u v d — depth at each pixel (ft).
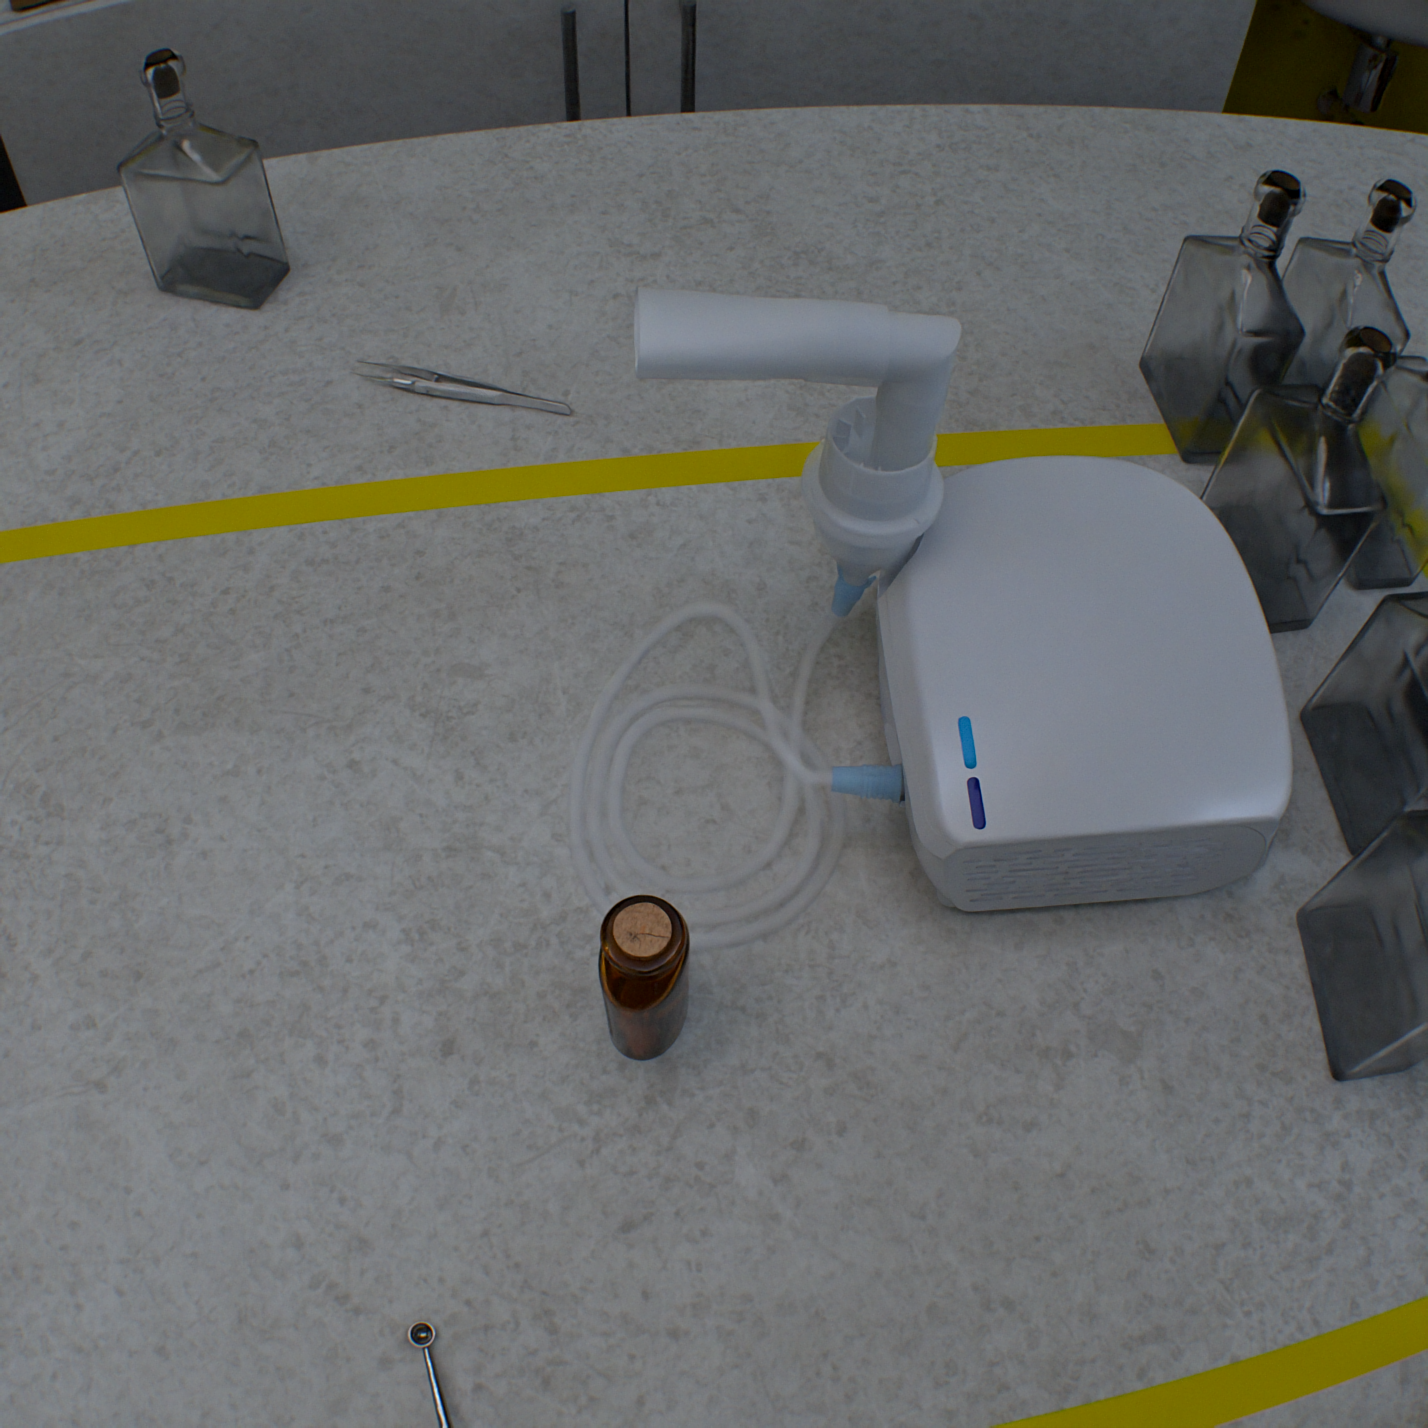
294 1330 1.333
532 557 1.932
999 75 3.290
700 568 1.930
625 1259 1.402
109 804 1.686
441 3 2.917
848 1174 1.463
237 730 1.756
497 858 1.668
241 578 1.898
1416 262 2.465
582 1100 1.502
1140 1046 1.553
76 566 1.905
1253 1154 1.476
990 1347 1.353
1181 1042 1.556
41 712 1.760
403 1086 1.501
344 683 1.803
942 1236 1.424
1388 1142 1.478
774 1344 1.354
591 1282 1.386
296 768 1.728
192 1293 1.346
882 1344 1.355
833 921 1.636
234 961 1.575
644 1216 1.430
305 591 1.888
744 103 3.310
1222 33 3.174
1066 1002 1.583
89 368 2.147
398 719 1.775
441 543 1.942
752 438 2.075
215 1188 1.417
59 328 2.209
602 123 2.561
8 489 1.991
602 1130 1.483
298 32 2.913
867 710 1.806
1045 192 2.485
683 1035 1.550
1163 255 2.394
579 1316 1.364
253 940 1.592
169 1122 1.457
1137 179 2.536
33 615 1.852
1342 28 4.077
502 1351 1.338
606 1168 1.459
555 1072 1.519
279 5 2.832
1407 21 3.356
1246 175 2.583
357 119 3.183
